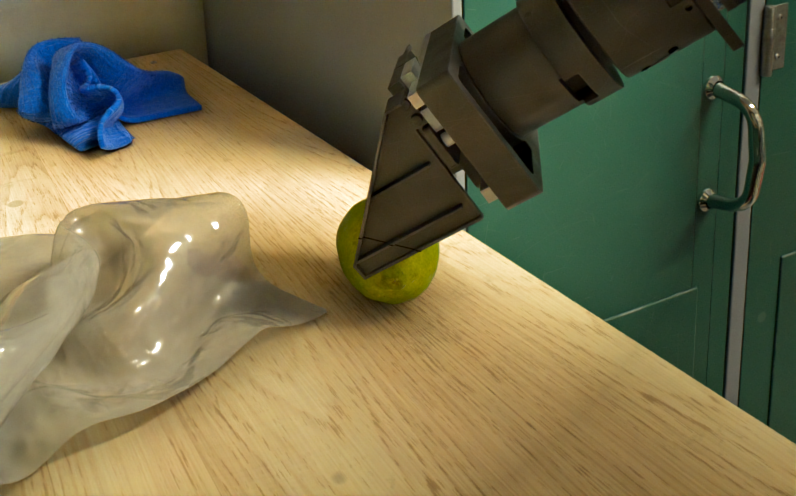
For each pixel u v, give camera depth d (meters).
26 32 0.990
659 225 0.694
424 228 0.419
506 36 0.403
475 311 0.454
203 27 1.067
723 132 0.699
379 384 0.405
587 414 0.372
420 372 0.410
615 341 0.419
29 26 0.990
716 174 0.706
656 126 0.671
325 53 0.767
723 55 0.682
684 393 0.379
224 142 0.725
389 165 0.420
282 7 0.838
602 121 0.650
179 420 0.394
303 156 0.679
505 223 0.635
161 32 1.049
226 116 0.787
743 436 0.352
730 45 0.362
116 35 1.029
